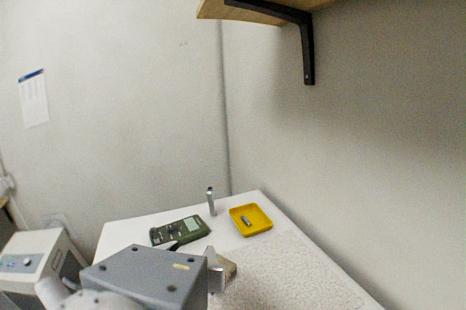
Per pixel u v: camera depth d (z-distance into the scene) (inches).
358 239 12.80
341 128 13.30
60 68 22.16
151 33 28.07
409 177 8.38
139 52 28.59
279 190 24.52
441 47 4.57
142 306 2.90
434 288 5.66
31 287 11.63
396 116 8.67
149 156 36.47
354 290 11.28
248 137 31.03
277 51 18.57
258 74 23.70
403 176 8.80
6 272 9.91
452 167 5.56
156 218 22.41
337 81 12.50
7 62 14.02
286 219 21.68
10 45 12.96
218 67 35.96
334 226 15.54
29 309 11.30
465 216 4.66
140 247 5.78
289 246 17.37
